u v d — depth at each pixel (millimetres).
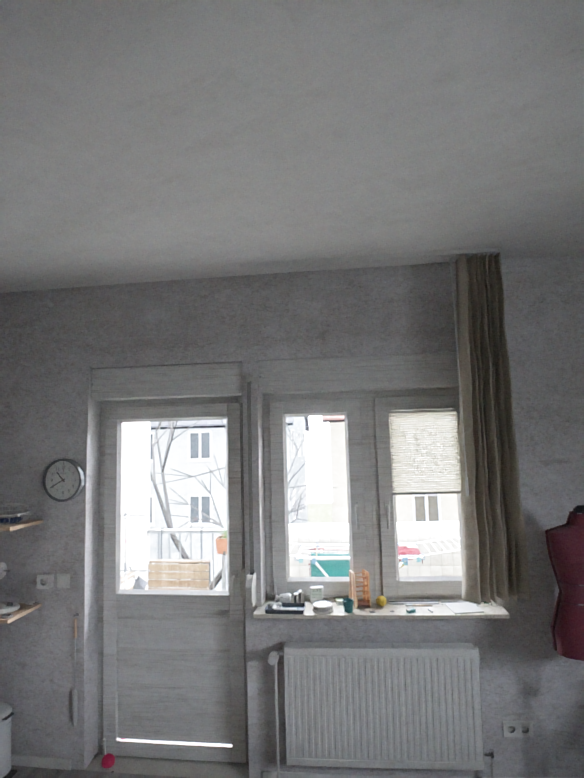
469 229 2354
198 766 2671
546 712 2433
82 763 2646
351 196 2016
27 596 2802
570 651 2133
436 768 2361
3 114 1444
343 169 1814
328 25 1174
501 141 1657
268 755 2550
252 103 1446
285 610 2527
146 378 2919
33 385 2966
